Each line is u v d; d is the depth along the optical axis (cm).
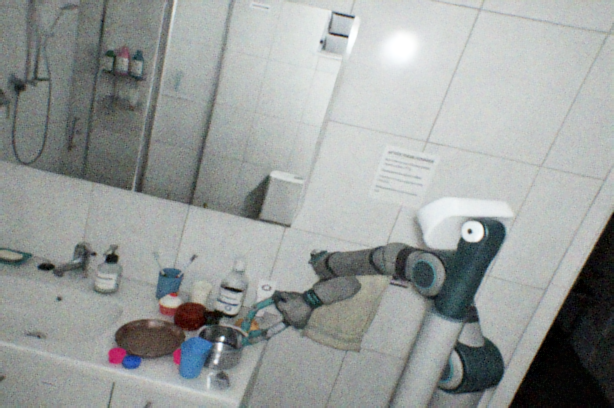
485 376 97.4
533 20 138.7
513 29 140.0
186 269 172.3
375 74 148.3
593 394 319.8
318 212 164.1
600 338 339.9
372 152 155.6
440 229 75.2
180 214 171.2
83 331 168.5
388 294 169.8
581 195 151.2
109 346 145.5
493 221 73.7
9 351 139.1
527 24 139.2
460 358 96.7
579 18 137.1
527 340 166.6
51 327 167.9
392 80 148.2
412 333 173.1
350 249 166.8
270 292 168.0
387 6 142.3
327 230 165.7
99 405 142.7
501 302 165.2
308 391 186.2
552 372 332.3
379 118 152.0
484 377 97.2
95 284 168.1
